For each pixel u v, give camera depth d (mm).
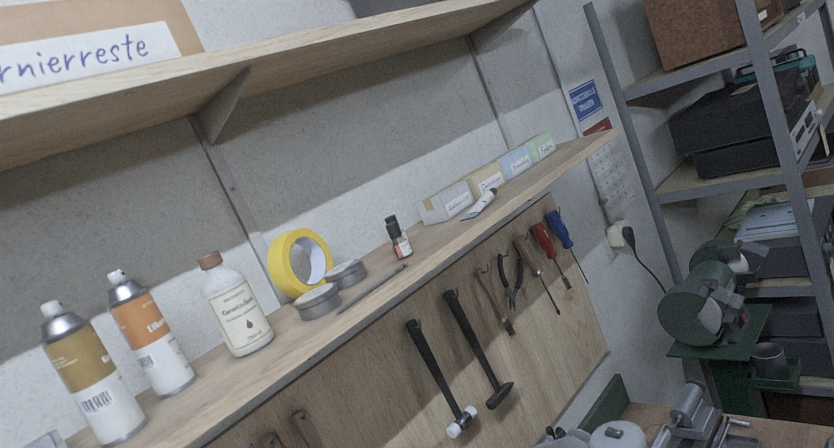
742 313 1482
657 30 1631
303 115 962
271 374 603
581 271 1377
